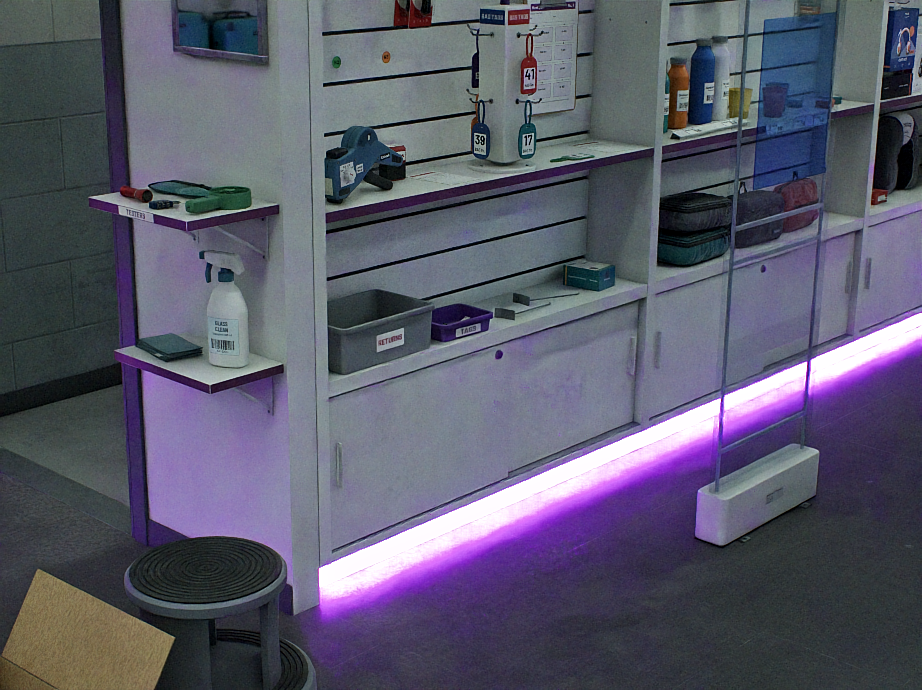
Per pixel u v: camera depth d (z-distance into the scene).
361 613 3.382
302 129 3.088
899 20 4.936
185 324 3.419
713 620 3.364
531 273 4.104
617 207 4.158
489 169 3.641
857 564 3.651
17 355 4.612
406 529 3.598
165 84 3.278
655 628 3.325
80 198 4.663
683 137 4.160
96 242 4.741
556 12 3.892
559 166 3.744
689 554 3.697
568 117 4.082
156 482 3.643
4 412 4.611
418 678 3.106
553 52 3.917
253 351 3.265
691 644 3.256
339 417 3.355
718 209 4.368
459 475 3.714
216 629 2.847
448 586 3.516
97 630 2.467
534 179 3.681
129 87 3.373
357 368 3.371
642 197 4.092
